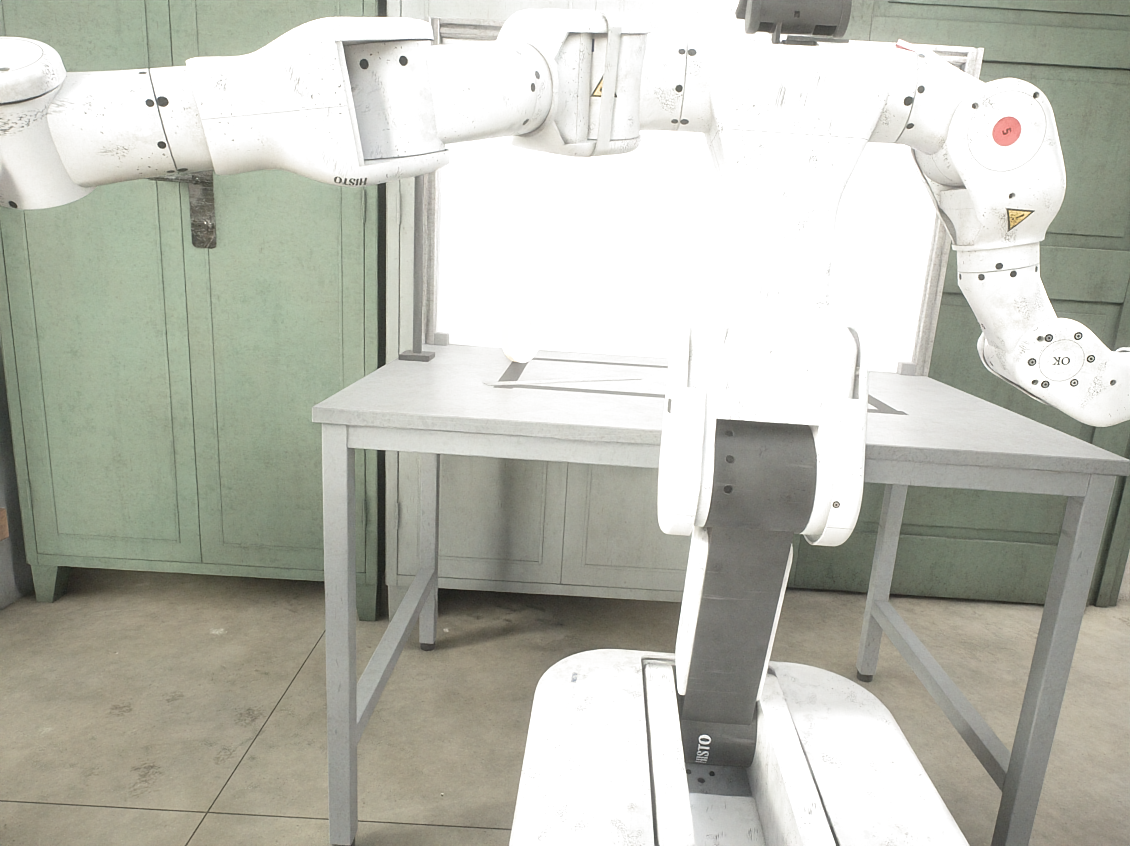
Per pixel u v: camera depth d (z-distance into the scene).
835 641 2.056
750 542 0.923
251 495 1.922
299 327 1.821
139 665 1.752
